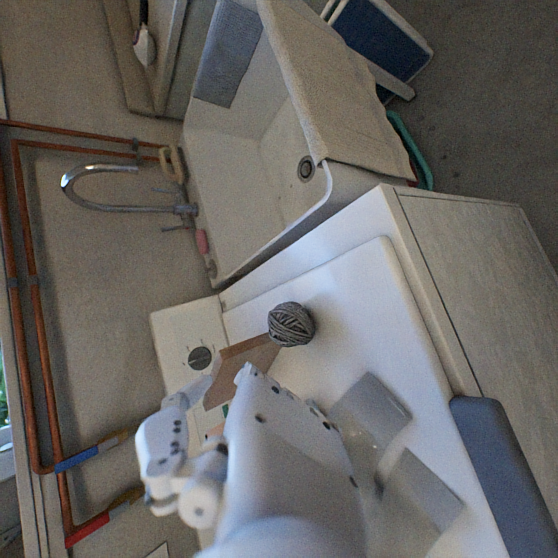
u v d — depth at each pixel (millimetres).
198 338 640
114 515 535
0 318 560
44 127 715
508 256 499
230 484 91
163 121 992
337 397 345
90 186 767
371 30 788
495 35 808
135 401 661
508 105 808
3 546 508
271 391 148
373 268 271
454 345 252
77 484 557
